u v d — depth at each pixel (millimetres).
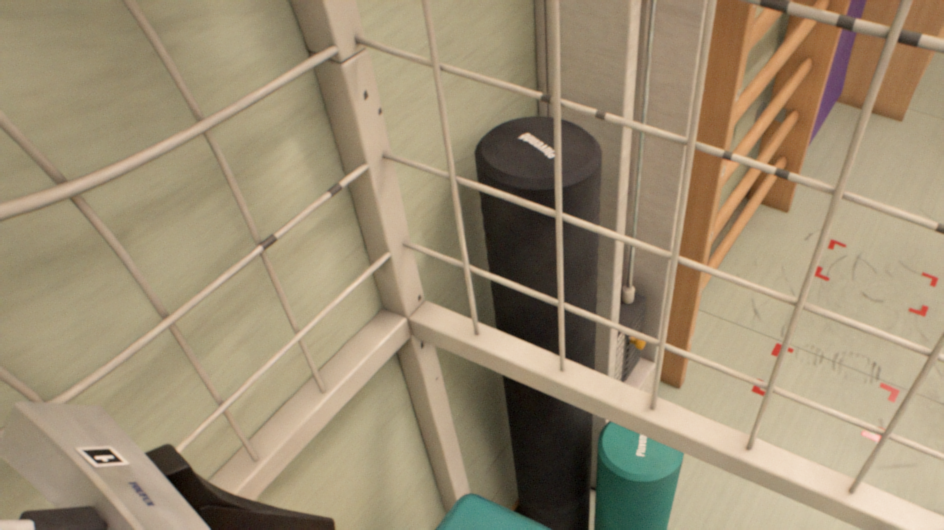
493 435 1224
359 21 549
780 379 1814
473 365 1050
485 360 773
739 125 1855
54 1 434
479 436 1173
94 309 491
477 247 923
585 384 740
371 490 933
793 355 1864
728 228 2150
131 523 233
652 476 1079
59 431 250
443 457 1010
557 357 759
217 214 545
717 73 1134
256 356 647
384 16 615
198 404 607
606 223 1003
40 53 433
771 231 2154
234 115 525
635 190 1152
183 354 570
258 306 624
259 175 565
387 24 622
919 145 2495
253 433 686
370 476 917
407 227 714
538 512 1296
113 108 460
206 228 541
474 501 835
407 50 656
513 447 1193
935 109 2647
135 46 462
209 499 331
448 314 786
